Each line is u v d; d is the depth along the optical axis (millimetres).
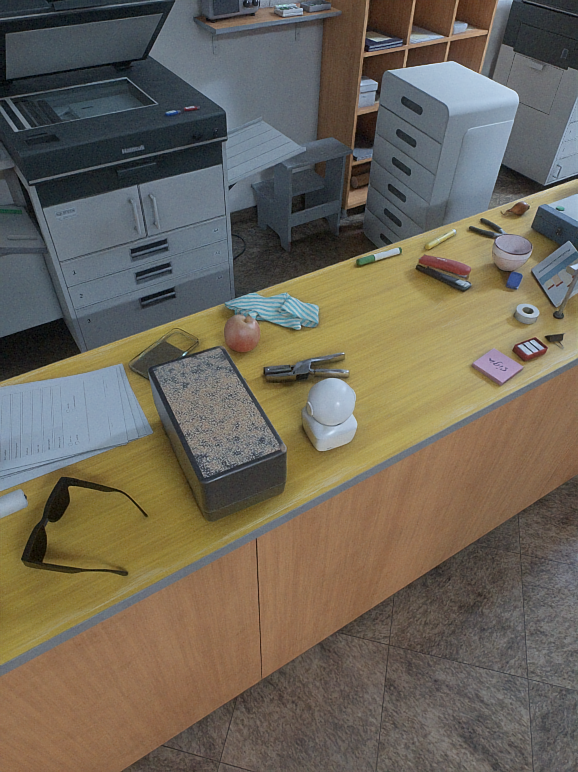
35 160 1770
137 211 2085
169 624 1013
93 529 930
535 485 1806
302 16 2556
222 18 2510
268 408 1121
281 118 3072
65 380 1159
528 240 1436
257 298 1341
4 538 916
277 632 1361
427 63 3102
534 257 1512
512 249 1476
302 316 1303
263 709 1556
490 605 1768
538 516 1993
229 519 947
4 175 2413
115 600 848
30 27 1760
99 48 2055
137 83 2179
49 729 1022
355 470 1021
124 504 964
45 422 1080
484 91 2445
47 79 2193
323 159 2834
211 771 1455
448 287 1412
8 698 873
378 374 1193
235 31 2654
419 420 1106
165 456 1035
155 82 2190
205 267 2414
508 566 1860
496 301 1375
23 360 2497
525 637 1702
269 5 2623
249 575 1064
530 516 1992
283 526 1009
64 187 1890
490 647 1680
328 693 1586
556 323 1320
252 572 1062
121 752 1306
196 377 987
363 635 1698
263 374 1187
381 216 3028
